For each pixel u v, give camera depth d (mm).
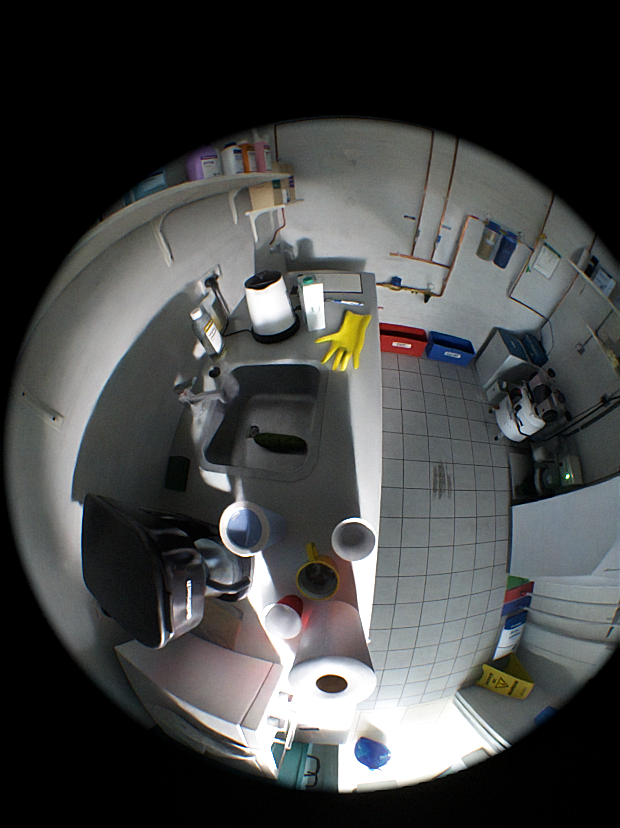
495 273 880
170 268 298
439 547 1260
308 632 275
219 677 211
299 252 1027
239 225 470
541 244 396
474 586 1150
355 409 557
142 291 249
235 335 664
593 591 402
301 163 298
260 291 448
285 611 388
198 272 421
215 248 431
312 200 614
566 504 707
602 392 589
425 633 1052
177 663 190
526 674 455
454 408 1597
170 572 169
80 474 192
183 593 180
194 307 483
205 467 502
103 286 119
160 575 149
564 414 957
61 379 108
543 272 614
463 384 1684
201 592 221
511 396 1160
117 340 241
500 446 1495
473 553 1233
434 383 1672
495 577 1157
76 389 159
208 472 500
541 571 767
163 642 114
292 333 640
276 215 691
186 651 249
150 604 127
